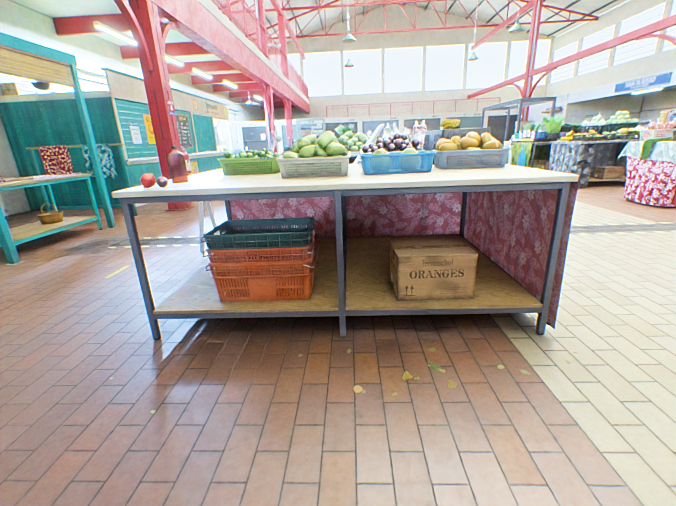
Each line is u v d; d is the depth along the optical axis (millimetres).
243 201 3315
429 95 26288
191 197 1762
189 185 1901
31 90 6778
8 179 3826
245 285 2014
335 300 2020
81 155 6623
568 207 1726
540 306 1876
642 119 15924
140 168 7091
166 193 1740
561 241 1796
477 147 2304
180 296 2166
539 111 18377
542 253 1977
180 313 1984
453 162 2169
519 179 1648
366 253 2839
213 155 10872
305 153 2001
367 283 2241
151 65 5546
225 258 1958
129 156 6786
